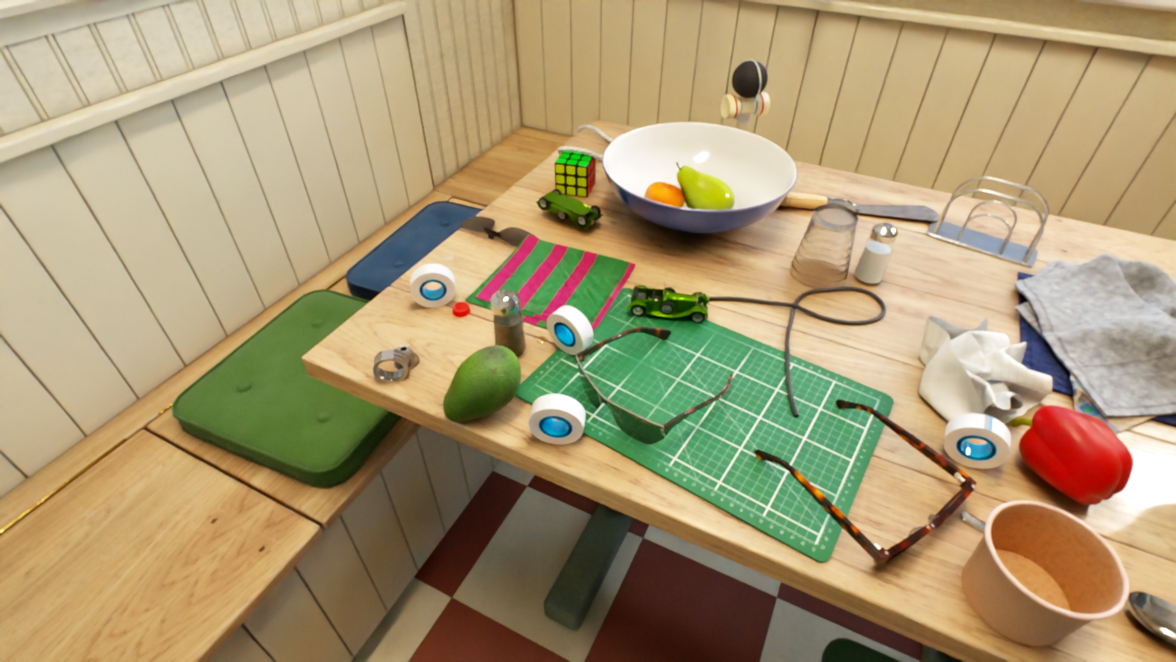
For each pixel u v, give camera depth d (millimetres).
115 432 1008
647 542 1366
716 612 1250
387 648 1192
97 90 878
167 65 953
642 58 1640
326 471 907
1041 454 579
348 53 1241
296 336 1116
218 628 774
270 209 1188
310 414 983
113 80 893
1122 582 454
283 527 881
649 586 1290
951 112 1391
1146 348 696
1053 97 1289
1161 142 1252
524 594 1275
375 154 1394
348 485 936
